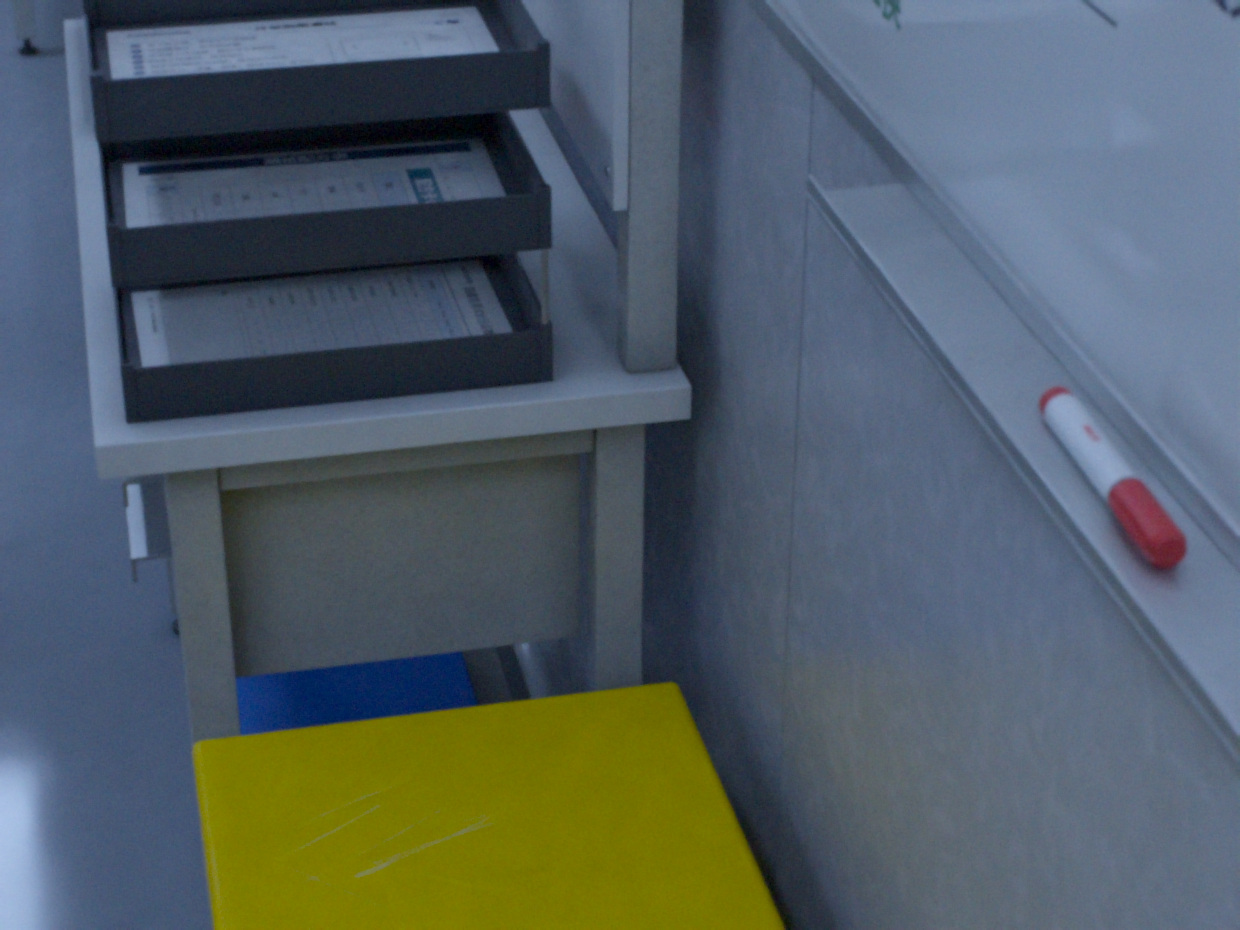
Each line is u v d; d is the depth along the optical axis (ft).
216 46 6.072
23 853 8.448
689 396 6.096
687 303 6.394
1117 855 3.855
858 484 5.041
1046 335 3.767
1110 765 3.845
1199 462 3.314
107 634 9.688
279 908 5.475
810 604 5.508
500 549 6.478
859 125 4.587
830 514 5.270
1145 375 3.461
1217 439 3.251
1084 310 3.656
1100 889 3.942
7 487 10.734
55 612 9.829
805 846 5.778
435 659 7.995
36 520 10.480
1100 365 3.609
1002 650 4.284
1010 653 4.245
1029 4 3.742
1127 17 3.391
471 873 5.591
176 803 8.709
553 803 5.828
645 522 7.230
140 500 6.621
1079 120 3.598
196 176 6.281
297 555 6.344
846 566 5.191
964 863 4.616
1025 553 4.121
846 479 5.123
